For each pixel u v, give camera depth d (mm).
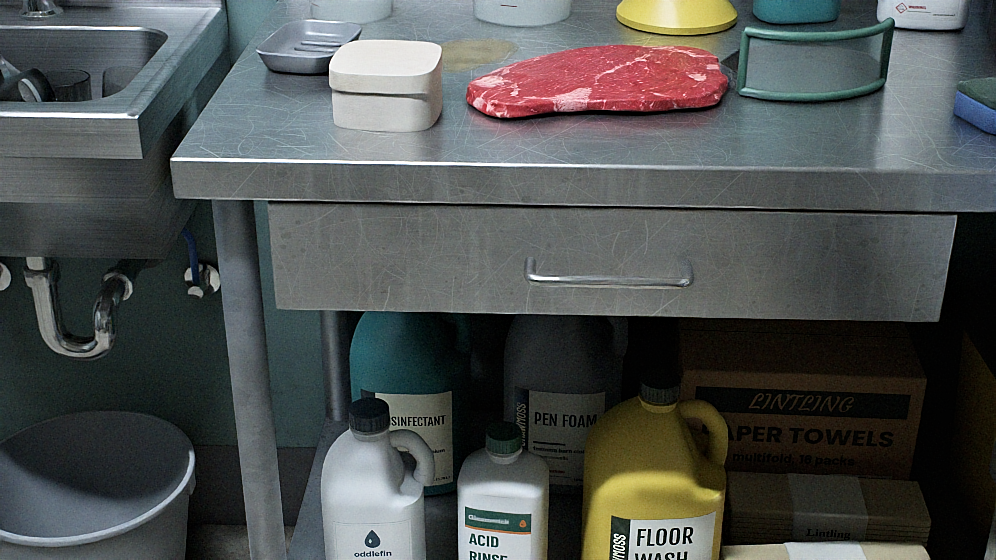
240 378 1281
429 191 1146
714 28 1468
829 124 1218
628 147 1166
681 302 1193
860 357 1650
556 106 1227
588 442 1482
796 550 1492
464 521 1464
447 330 1723
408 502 1450
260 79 1327
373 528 1453
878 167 1126
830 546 1498
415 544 1480
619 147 1166
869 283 1177
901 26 1484
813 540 1570
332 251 1181
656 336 1873
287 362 1915
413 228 1168
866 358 1648
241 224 1206
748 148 1164
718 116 1236
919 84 1319
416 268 1186
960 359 1688
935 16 1469
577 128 1207
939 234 1152
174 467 1880
